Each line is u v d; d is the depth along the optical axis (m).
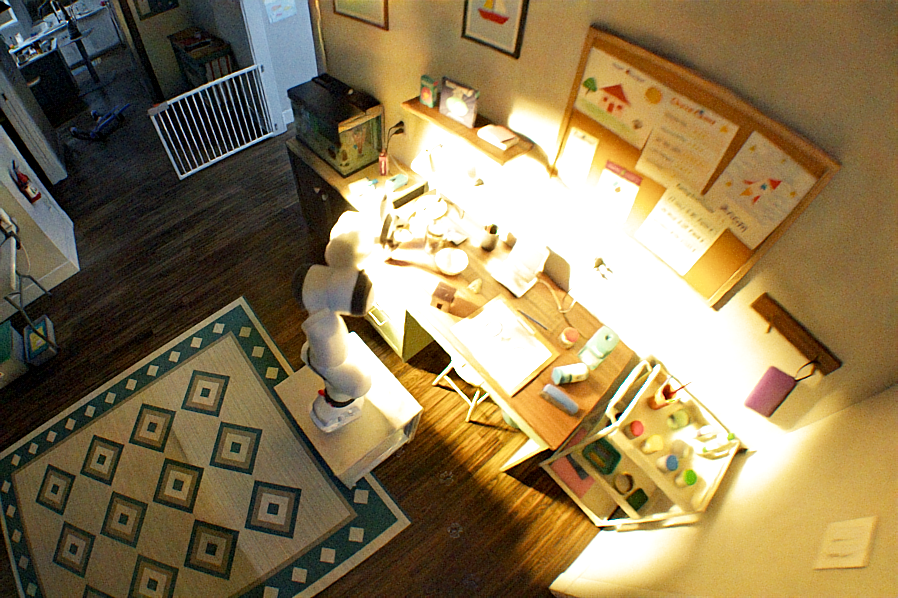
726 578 0.587
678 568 0.790
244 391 2.085
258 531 1.618
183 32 3.745
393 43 1.569
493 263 1.597
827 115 0.461
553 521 1.538
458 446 1.828
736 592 0.521
